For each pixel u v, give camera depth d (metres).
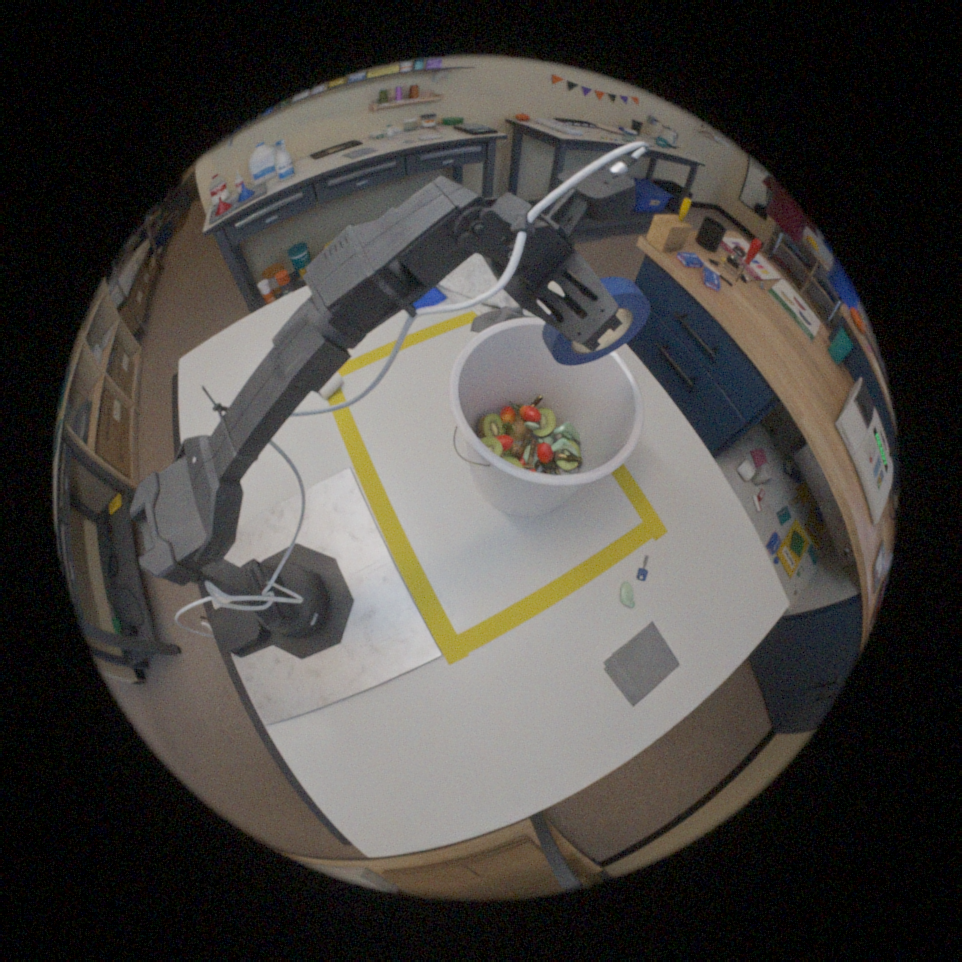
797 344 0.720
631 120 1.510
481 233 0.182
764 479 1.030
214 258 2.197
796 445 0.722
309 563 0.648
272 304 0.926
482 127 1.186
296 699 0.559
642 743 0.551
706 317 0.819
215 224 0.925
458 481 0.739
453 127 1.250
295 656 0.582
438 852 0.794
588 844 0.926
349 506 0.700
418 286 0.211
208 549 0.232
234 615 0.559
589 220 2.003
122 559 1.120
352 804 0.489
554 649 0.627
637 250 2.211
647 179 2.135
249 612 0.564
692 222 2.564
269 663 0.580
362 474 0.739
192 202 3.146
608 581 0.674
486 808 0.502
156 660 1.138
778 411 1.208
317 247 1.737
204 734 1.036
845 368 0.732
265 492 0.718
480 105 1.251
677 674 0.603
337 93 0.796
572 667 0.615
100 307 1.058
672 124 1.495
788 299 0.799
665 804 0.988
